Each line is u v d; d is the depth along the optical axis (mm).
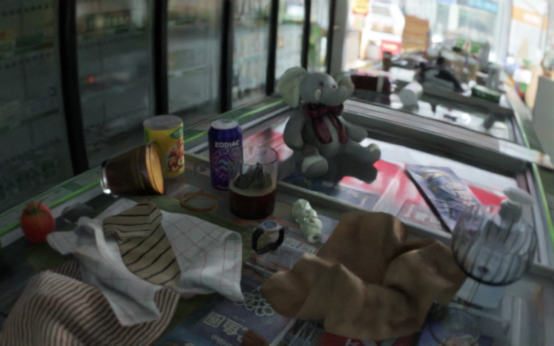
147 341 361
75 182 685
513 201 378
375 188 1219
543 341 354
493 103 1500
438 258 433
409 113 1215
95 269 408
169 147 682
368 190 1235
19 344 296
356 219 538
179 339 575
